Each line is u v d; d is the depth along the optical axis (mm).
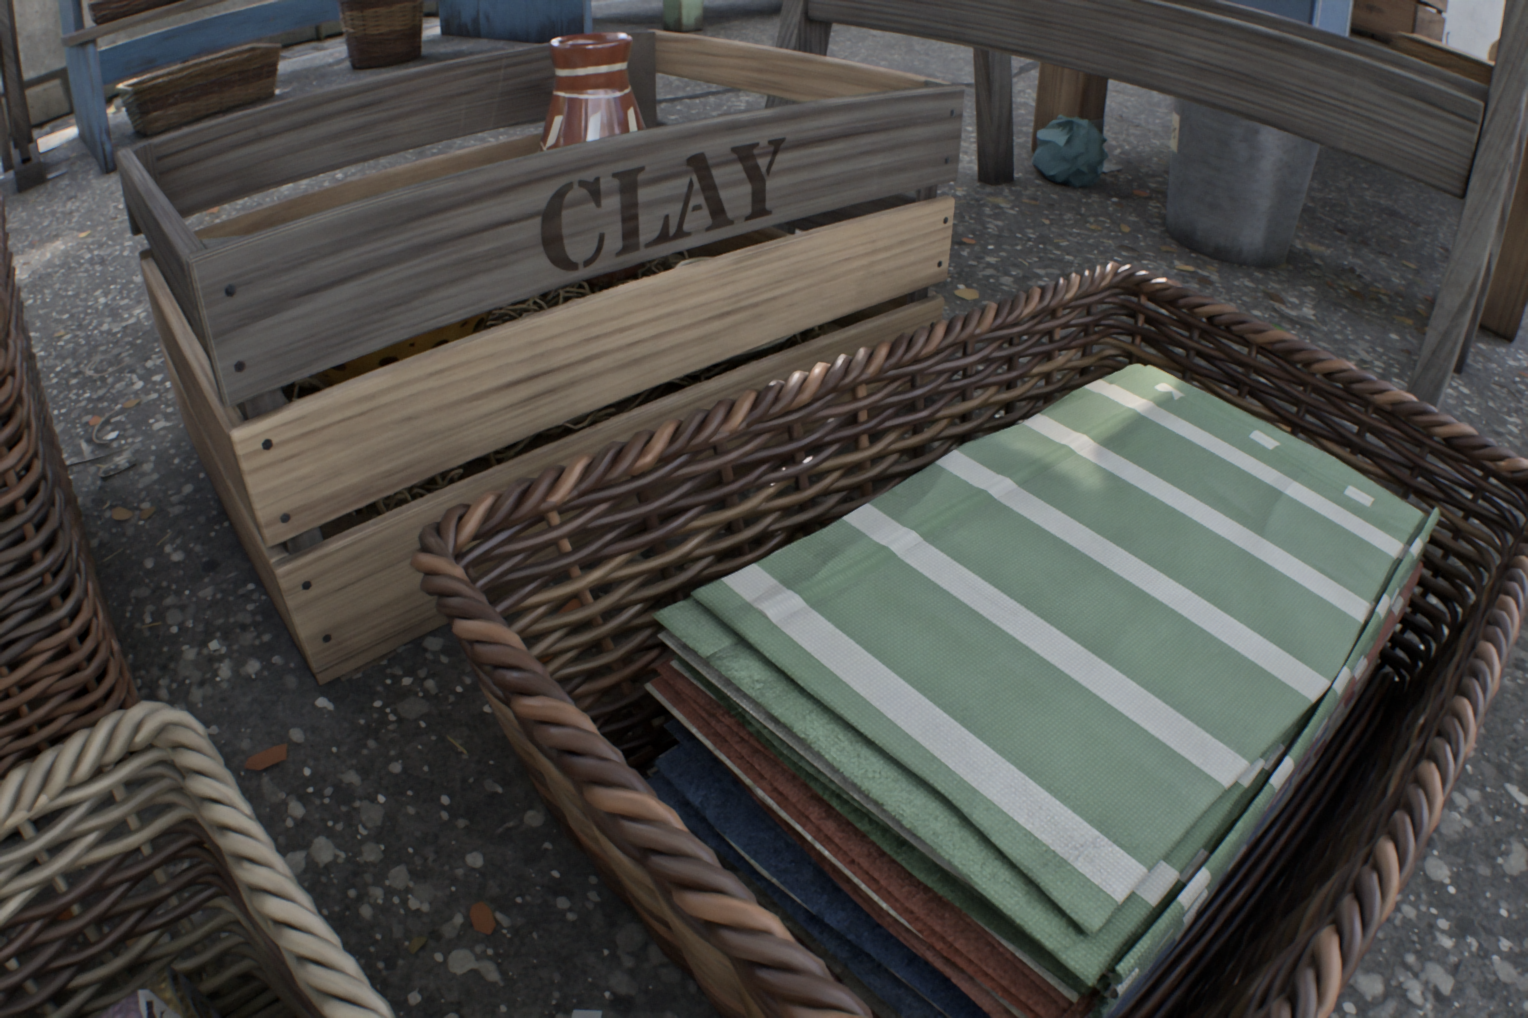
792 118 411
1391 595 284
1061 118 1006
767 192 423
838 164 444
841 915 254
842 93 536
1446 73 557
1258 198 790
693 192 395
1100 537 309
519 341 373
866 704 249
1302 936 190
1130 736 238
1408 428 354
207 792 196
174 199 481
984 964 213
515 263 354
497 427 385
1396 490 466
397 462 359
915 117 463
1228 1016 188
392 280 321
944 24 614
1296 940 189
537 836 330
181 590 432
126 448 544
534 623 303
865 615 278
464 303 347
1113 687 253
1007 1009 210
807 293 473
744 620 275
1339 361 375
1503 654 222
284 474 326
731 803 287
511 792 346
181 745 210
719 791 291
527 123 1226
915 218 501
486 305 354
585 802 220
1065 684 254
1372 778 277
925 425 567
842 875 247
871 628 273
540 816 337
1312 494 333
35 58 1861
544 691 218
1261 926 257
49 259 902
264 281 287
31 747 289
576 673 322
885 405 376
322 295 305
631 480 308
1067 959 189
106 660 311
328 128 531
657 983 283
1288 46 443
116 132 1585
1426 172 412
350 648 382
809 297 475
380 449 351
